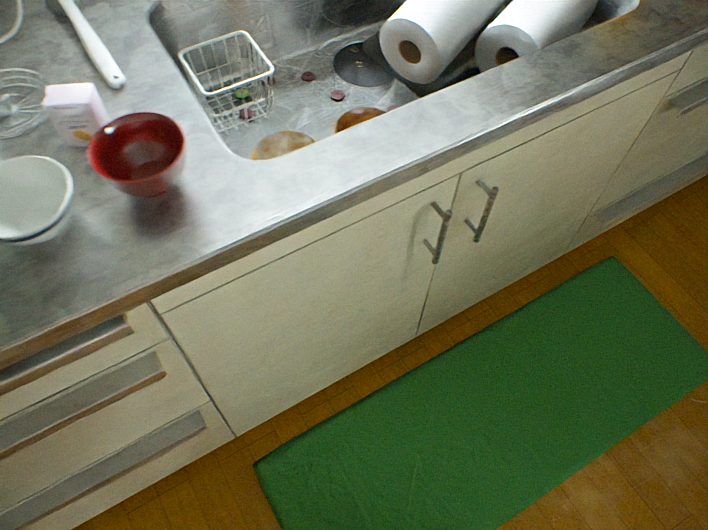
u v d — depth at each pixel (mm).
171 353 838
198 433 1052
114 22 874
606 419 1425
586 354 1516
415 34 901
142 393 886
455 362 1495
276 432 1394
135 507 1298
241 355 971
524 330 1548
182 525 1281
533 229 1273
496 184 984
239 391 1091
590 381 1476
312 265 859
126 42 851
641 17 913
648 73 964
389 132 768
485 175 934
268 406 1246
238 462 1355
